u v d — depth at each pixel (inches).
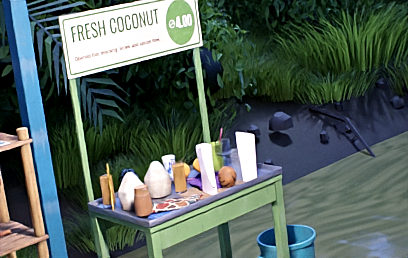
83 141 143.65
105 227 145.39
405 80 402.07
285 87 381.73
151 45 151.21
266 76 388.05
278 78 385.00
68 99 359.66
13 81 300.00
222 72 352.24
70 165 298.82
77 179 301.96
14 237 124.44
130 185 139.50
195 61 159.33
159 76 349.55
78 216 284.87
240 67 336.22
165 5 152.68
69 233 277.62
